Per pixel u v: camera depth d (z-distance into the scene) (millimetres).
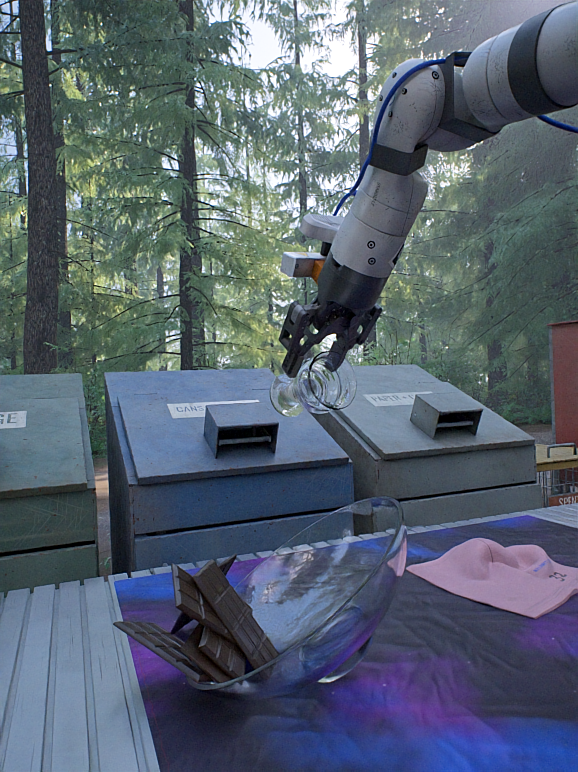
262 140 18691
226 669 670
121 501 1535
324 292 635
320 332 660
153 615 954
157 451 1460
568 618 881
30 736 632
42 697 712
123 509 1492
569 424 2499
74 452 1406
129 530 1372
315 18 25948
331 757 576
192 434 1568
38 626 928
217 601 731
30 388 1767
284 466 1486
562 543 1270
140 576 1157
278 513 1497
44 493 1264
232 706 675
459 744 589
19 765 583
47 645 858
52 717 688
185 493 1401
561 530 1376
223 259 12438
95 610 987
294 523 1488
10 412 1556
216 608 721
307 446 1585
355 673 740
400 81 495
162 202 11740
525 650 784
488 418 1933
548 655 768
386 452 1610
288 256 664
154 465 1395
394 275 19894
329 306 642
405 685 706
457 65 514
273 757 580
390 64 22412
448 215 17076
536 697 669
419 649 799
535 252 12374
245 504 1461
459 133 519
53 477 1295
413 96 496
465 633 843
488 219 17898
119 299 16142
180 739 615
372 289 621
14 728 648
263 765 568
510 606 923
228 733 622
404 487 1651
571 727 610
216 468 1418
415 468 1666
